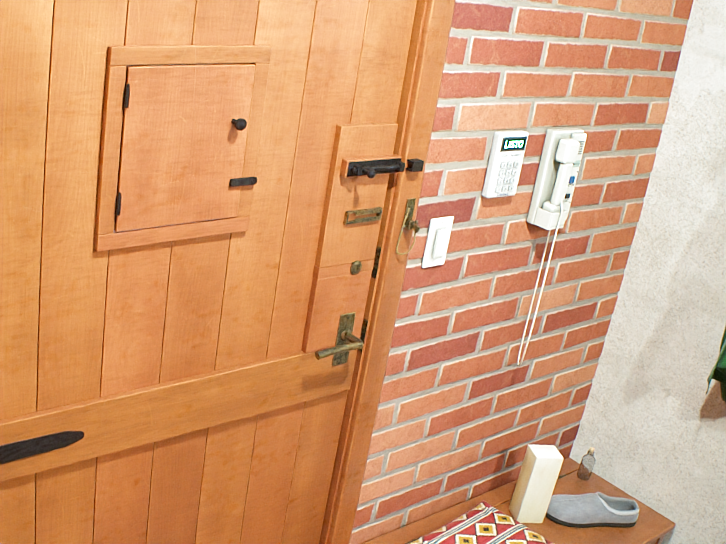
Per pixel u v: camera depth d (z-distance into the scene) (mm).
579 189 2383
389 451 2360
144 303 1737
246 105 1668
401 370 2247
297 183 1835
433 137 1988
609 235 2565
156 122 1575
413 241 2010
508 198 2223
